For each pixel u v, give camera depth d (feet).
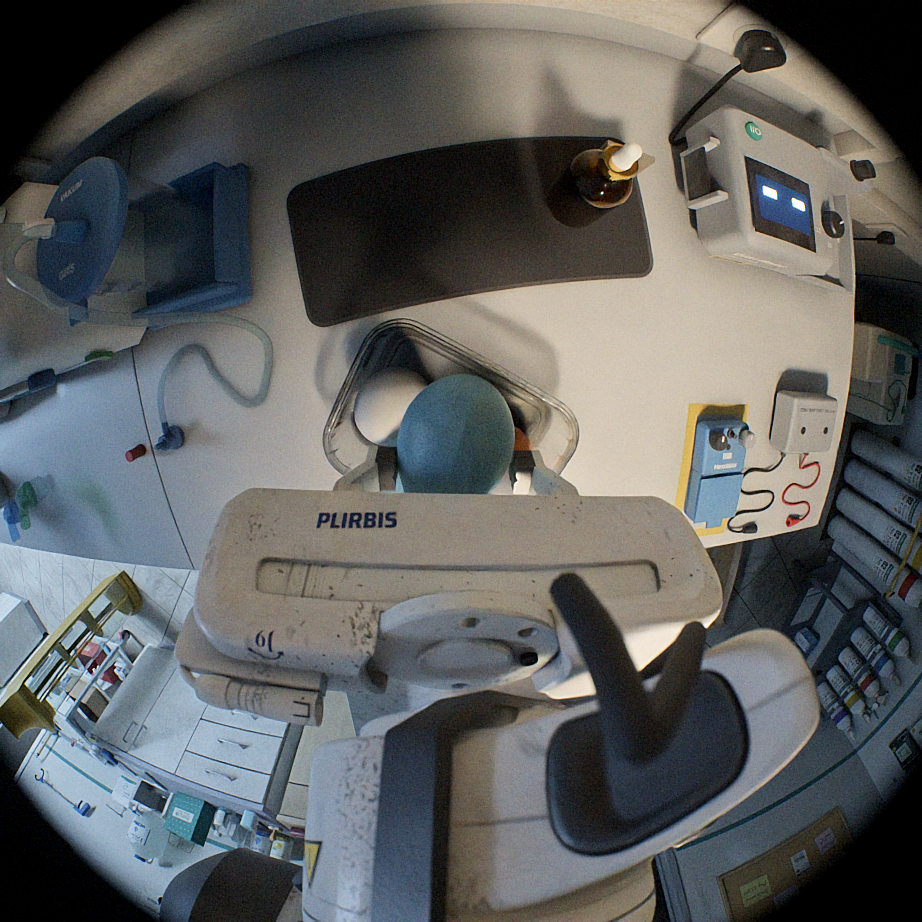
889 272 2.070
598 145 0.843
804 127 0.672
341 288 1.022
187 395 1.138
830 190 0.704
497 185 0.910
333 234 0.957
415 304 1.048
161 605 5.417
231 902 0.181
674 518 0.485
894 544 3.215
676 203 0.911
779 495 1.314
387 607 0.365
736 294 1.016
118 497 1.292
